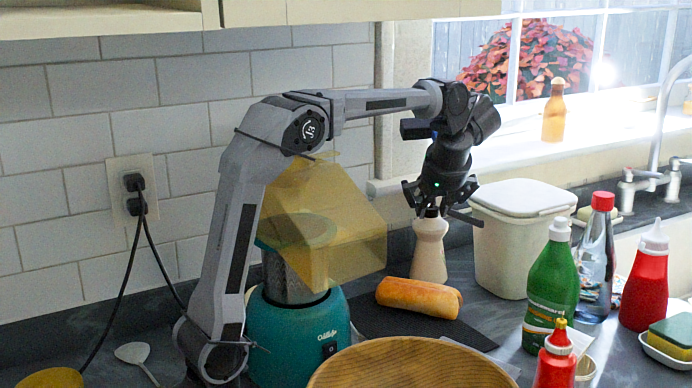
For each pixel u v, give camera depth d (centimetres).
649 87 170.3
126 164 92.6
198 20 60.7
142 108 91.8
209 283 70.9
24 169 86.3
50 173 88.1
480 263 113.1
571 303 87.7
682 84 177.3
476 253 113.6
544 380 75.0
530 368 90.7
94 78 87.4
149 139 93.7
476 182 102.5
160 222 98.3
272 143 67.6
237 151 69.4
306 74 103.5
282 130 67.9
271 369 83.0
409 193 101.4
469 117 89.9
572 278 87.0
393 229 123.2
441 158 93.1
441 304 100.8
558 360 74.1
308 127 69.9
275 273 81.6
